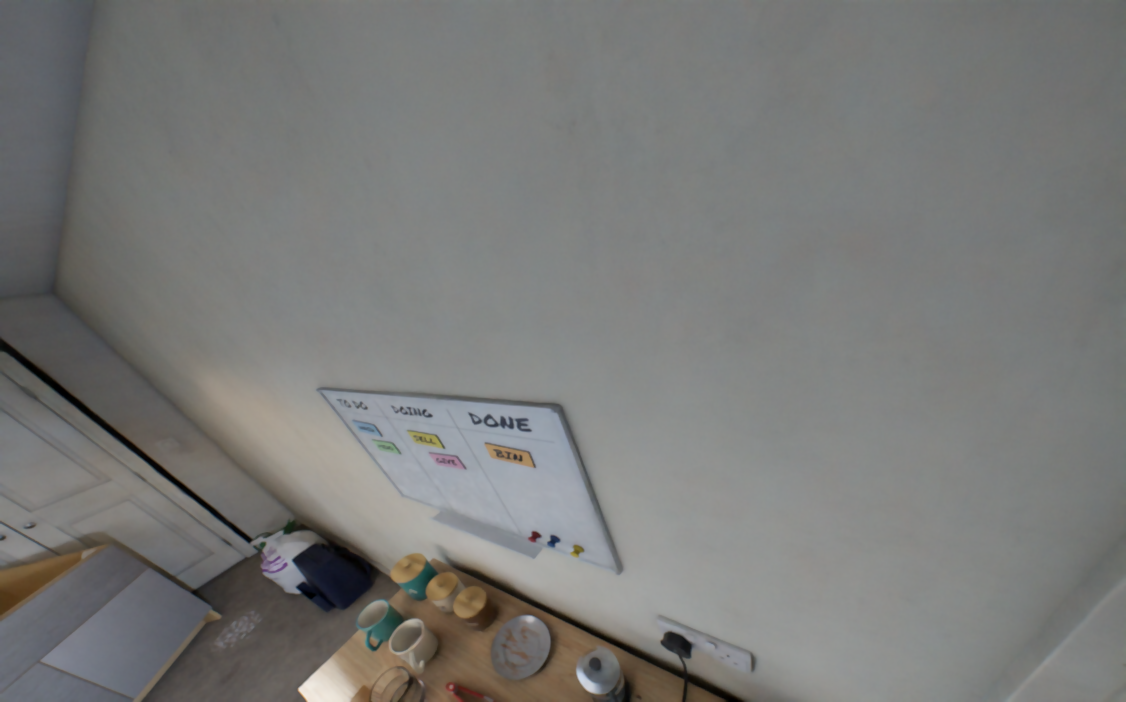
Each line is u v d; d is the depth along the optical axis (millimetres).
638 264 258
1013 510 236
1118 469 197
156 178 535
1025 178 154
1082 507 216
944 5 138
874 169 173
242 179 431
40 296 1776
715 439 320
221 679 1609
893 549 299
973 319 189
